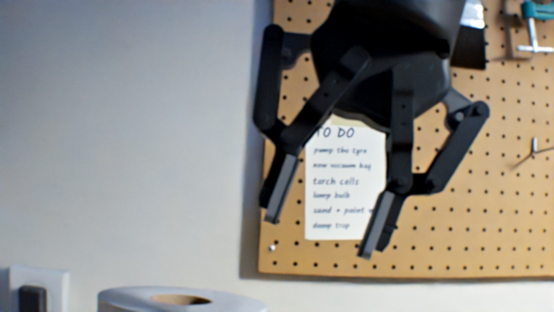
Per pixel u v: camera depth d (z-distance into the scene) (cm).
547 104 77.5
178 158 73.8
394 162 31.0
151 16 75.0
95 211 72.1
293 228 72.2
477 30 72.0
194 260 72.9
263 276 73.6
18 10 73.2
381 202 30.8
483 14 72.6
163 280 72.3
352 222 72.9
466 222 74.6
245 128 75.0
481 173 75.4
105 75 73.7
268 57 32.2
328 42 32.3
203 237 73.3
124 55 74.2
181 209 73.3
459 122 31.4
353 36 32.2
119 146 73.2
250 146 74.9
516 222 75.4
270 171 31.8
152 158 73.5
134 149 73.3
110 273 71.6
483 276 74.2
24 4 73.4
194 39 75.4
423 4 29.7
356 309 74.4
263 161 73.9
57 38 73.5
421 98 31.5
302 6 74.8
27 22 73.2
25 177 71.5
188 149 74.0
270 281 73.6
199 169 74.0
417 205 74.1
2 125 71.7
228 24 76.0
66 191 71.9
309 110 31.4
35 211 71.2
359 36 32.2
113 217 72.3
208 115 74.7
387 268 73.0
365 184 73.5
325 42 32.3
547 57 78.2
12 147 71.6
